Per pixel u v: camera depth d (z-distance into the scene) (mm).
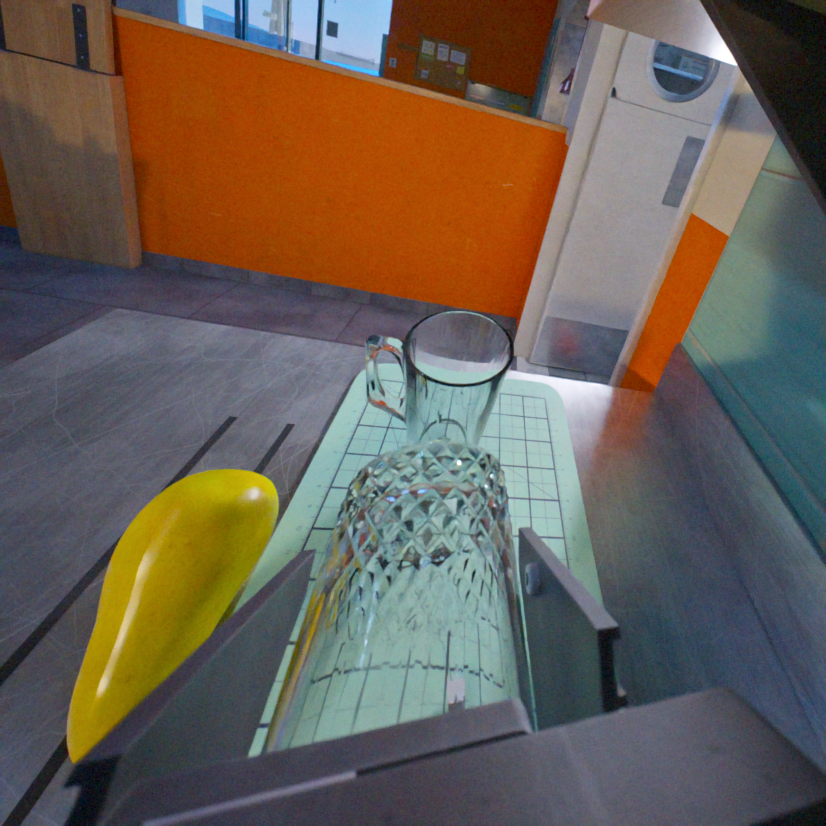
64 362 286
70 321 1289
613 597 234
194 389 293
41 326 1242
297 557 100
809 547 223
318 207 1635
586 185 1414
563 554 248
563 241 1541
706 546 280
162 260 1660
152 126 1474
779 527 244
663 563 261
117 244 1569
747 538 266
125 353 307
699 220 444
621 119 1337
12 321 1232
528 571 96
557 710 74
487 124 1563
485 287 1833
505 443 316
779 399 272
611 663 60
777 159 327
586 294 1582
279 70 1437
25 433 236
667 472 333
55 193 1480
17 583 178
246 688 71
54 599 176
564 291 1569
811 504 233
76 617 173
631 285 1583
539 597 93
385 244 1717
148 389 283
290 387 317
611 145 1367
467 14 4809
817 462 235
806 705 206
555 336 1645
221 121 1486
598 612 67
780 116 166
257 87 1452
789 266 289
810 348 257
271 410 293
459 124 1555
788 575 231
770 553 246
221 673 61
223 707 63
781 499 248
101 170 1462
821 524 224
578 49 2935
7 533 193
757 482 268
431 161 1600
